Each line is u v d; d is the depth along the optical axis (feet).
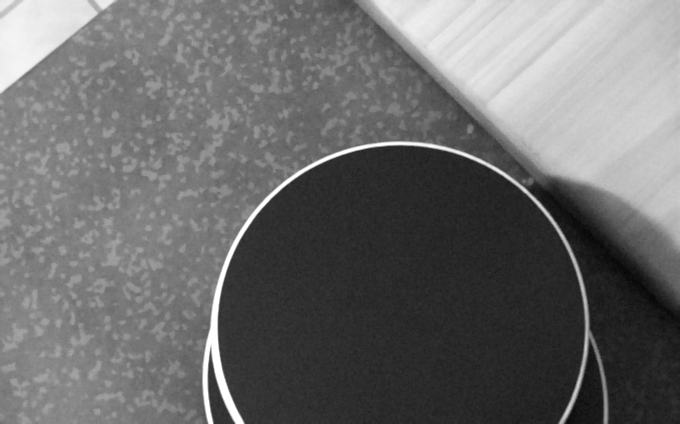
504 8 1.380
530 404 1.188
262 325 1.214
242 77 1.436
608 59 1.363
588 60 1.364
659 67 1.359
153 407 1.356
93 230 1.402
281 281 1.223
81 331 1.377
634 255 1.320
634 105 1.350
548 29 1.373
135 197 1.409
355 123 1.419
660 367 1.346
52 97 1.439
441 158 1.245
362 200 1.239
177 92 1.435
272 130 1.421
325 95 1.428
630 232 1.320
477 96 1.363
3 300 1.388
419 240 1.228
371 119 1.420
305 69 1.436
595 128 1.346
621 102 1.352
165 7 1.459
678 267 1.309
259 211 1.240
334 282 1.221
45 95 1.440
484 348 1.202
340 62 1.436
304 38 1.444
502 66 1.366
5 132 1.432
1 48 4.693
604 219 1.327
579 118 1.349
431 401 1.192
